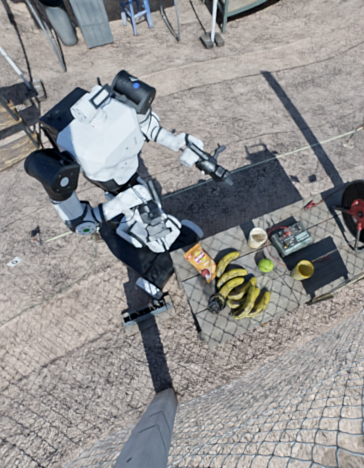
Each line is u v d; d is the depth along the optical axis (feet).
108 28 9.354
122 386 5.374
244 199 7.085
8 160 7.444
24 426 5.111
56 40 9.819
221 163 7.532
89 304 6.027
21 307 5.970
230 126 8.063
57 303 6.026
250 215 6.902
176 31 10.154
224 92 8.654
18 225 6.785
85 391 5.313
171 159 7.579
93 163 2.689
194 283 4.177
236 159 7.586
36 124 8.176
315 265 4.292
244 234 4.500
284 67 9.295
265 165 7.490
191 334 5.790
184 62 9.312
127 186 3.663
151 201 3.435
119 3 9.735
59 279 6.244
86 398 5.260
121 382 5.405
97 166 2.740
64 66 9.197
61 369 5.472
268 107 8.408
